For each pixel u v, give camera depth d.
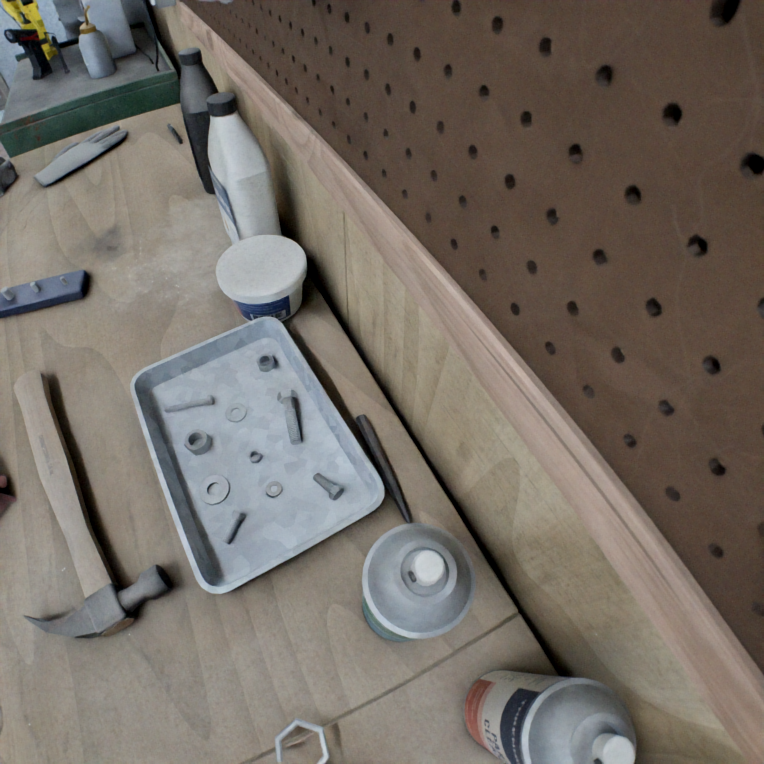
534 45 0.124
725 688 0.138
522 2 0.119
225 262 0.501
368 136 0.252
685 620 0.150
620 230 0.127
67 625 0.321
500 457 0.317
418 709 0.319
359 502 0.412
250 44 0.384
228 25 0.427
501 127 0.154
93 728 0.297
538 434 0.205
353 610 0.362
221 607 0.360
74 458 0.432
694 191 0.100
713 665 0.141
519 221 0.168
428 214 0.232
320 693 0.325
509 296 0.194
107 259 0.607
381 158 0.249
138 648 0.336
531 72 0.130
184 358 0.477
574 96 0.120
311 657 0.340
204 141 0.607
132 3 1.222
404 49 0.184
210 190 0.680
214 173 0.498
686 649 0.154
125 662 0.329
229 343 0.497
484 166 0.173
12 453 0.432
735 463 0.118
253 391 0.479
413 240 0.250
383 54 0.201
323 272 0.564
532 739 0.189
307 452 0.440
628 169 0.116
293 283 0.486
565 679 0.210
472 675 0.333
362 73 0.226
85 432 0.450
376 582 0.228
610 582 0.243
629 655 0.247
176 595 0.363
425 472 0.434
